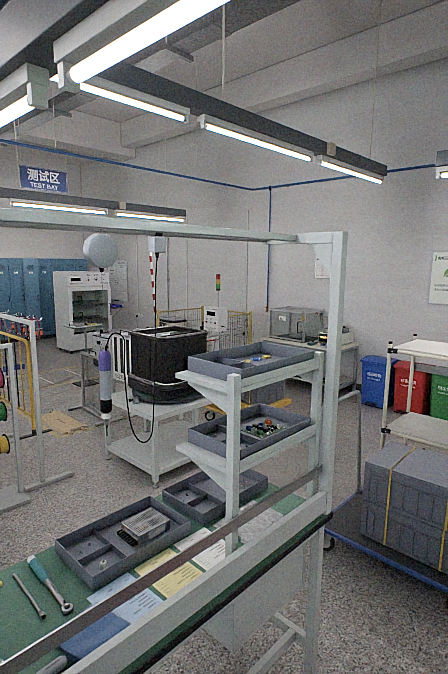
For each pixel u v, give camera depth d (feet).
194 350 12.043
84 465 12.413
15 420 10.412
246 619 4.940
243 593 4.578
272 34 16.741
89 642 3.603
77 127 25.685
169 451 12.338
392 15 15.363
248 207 22.692
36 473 11.920
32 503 10.458
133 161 29.039
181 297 27.312
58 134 24.931
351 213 18.780
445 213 16.204
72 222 3.274
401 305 17.762
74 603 4.117
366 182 18.152
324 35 16.771
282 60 18.898
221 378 4.469
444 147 15.958
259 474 6.346
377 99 17.425
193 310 26.674
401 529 7.867
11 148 30.042
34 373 10.715
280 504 5.832
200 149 24.594
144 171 28.353
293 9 15.065
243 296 23.689
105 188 31.757
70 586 4.330
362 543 8.196
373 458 8.228
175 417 16.283
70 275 26.220
